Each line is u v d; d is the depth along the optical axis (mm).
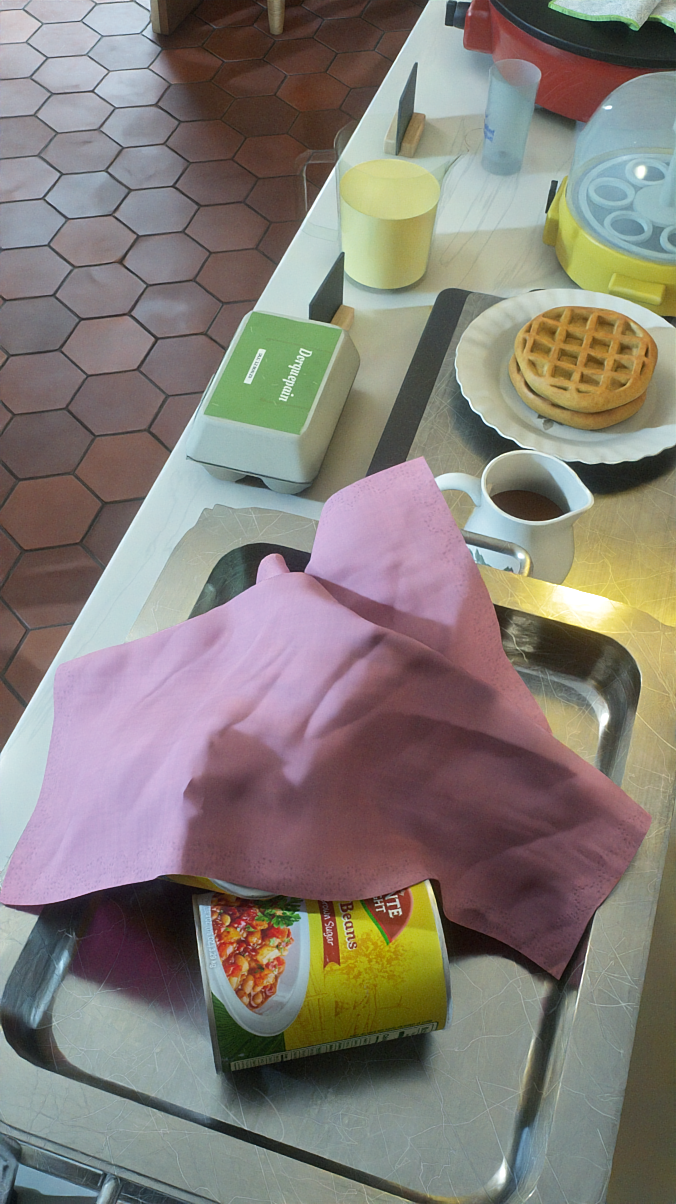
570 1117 497
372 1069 543
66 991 559
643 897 556
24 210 2549
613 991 529
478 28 1290
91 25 3010
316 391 914
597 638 649
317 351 941
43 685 833
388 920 505
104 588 884
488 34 1292
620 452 899
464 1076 542
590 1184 482
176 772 496
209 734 497
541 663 674
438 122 1267
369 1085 538
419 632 555
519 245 1146
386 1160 520
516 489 811
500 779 551
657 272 1031
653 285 1037
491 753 550
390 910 508
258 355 936
